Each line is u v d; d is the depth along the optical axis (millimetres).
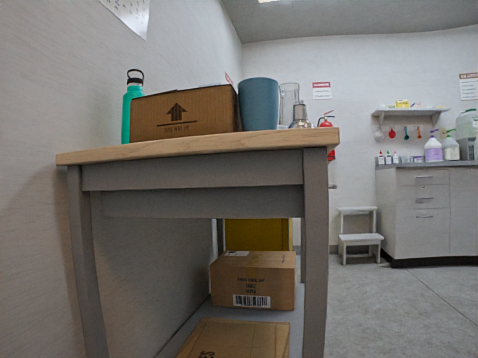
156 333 910
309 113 2653
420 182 1861
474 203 1750
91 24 623
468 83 2245
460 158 2149
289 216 464
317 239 404
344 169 2572
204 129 479
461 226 1773
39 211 484
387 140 2464
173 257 1114
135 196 537
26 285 440
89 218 547
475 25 2233
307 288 407
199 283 1388
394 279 1727
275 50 2731
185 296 1201
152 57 968
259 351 812
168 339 994
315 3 2038
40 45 479
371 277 1834
